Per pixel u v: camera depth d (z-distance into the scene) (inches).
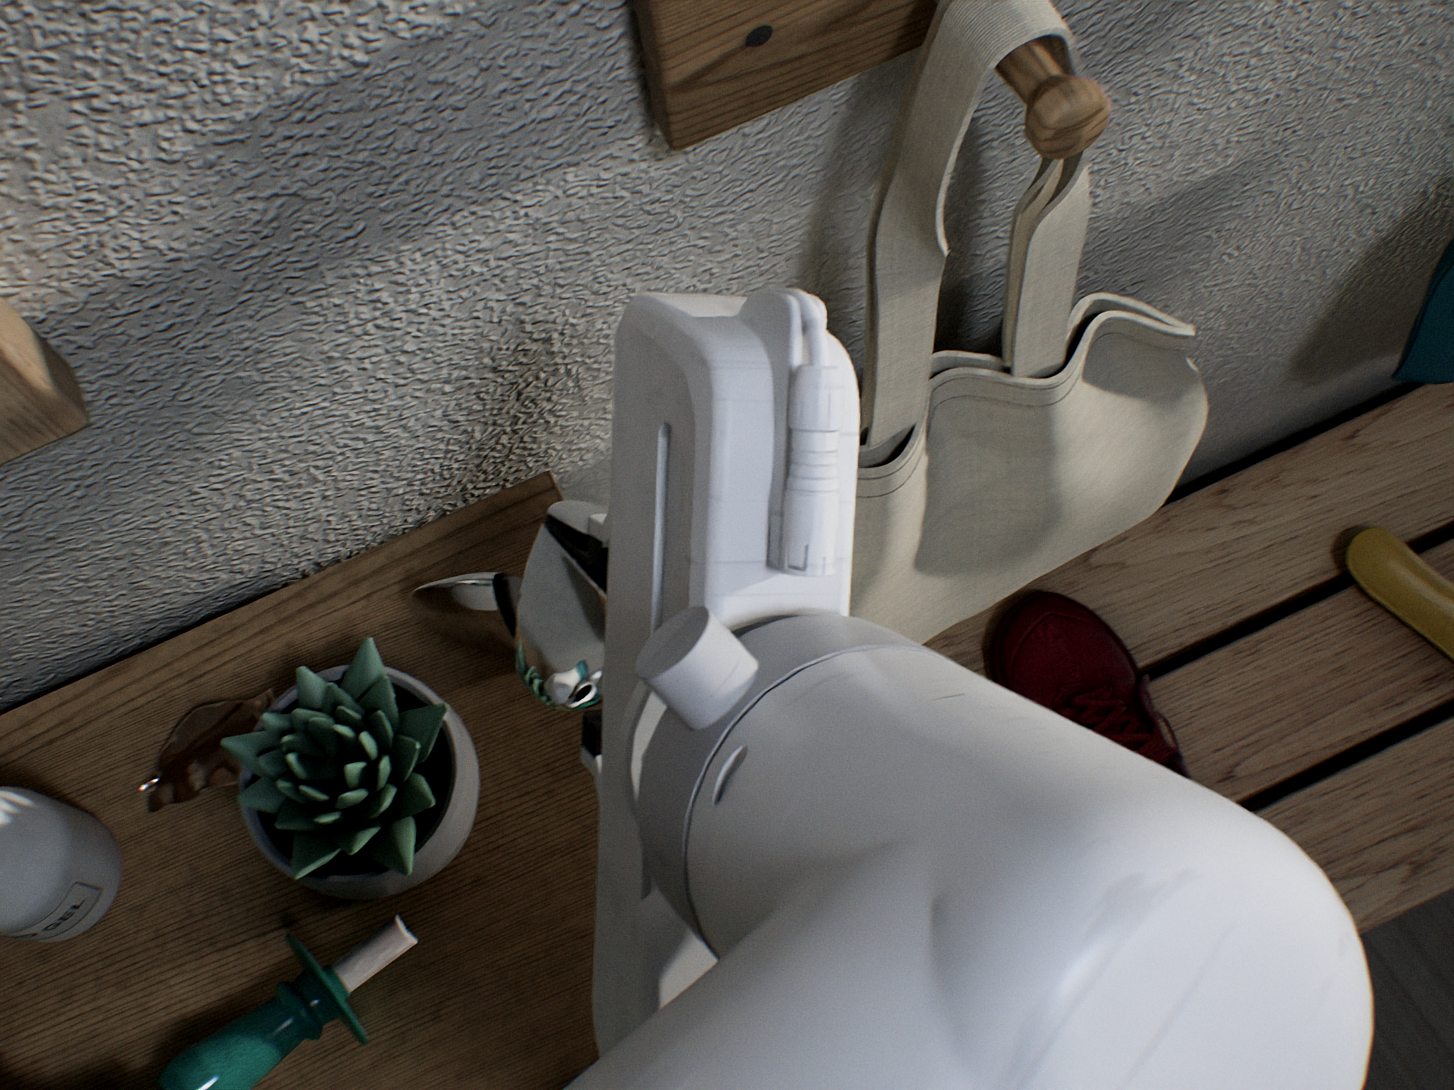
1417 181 34.66
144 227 18.27
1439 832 43.10
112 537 24.10
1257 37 25.75
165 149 17.31
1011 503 31.30
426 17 17.24
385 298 21.62
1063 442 29.41
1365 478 46.53
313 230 19.65
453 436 25.94
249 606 26.62
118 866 25.06
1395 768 43.74
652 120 20.66
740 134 21.82
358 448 24.94
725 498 13.61
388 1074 23.99
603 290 23.91
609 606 16.19
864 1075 8.60
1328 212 34.00
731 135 21.75
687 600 14.09
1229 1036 8.74
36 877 22.81
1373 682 44.56
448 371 24.05
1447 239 39.09
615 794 16.16
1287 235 34.16
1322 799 43.61
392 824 22.57
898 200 21.13
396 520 27.76
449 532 26.80
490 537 26.72
